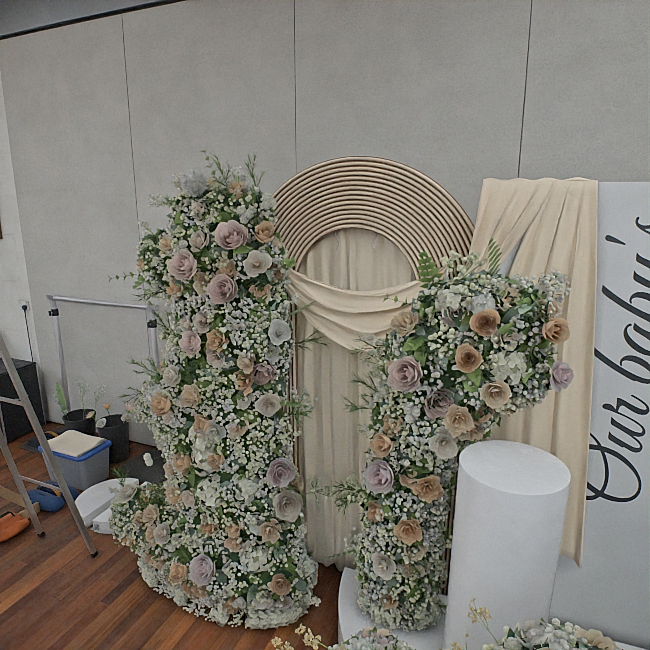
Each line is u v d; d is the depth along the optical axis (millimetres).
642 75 2071
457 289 1556
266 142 2808
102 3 2990
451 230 1827
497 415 1638
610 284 1587
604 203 1541
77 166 3385
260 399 1955
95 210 3411
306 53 2604
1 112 3591
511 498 1321
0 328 4160
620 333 1608
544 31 2172
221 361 1946
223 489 2018
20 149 3559
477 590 1438
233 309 1918
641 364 1604
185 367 2040
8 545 2627
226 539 2066
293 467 2010
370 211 1928
